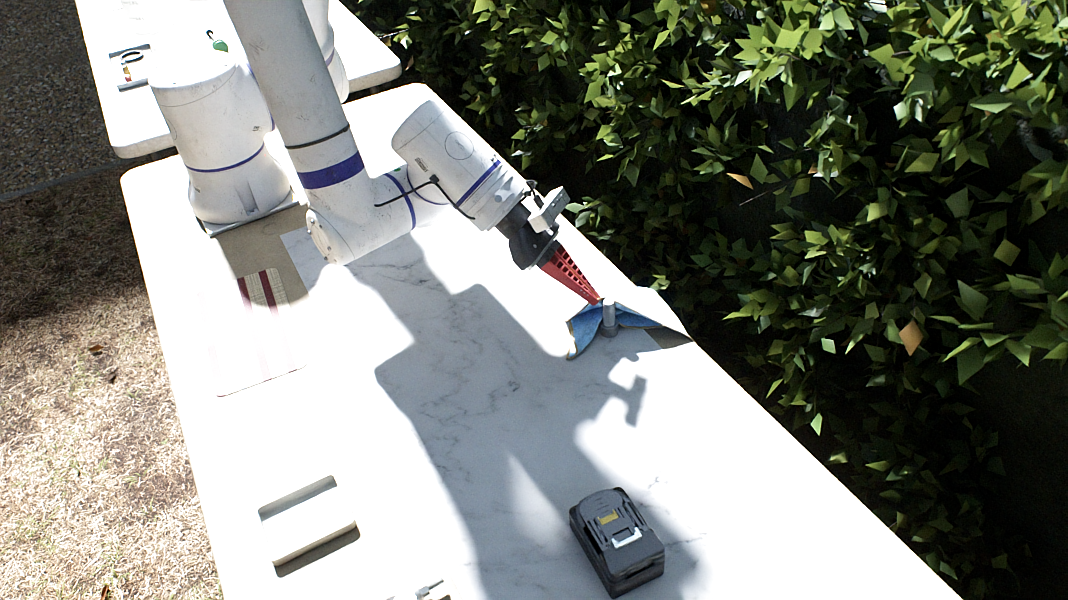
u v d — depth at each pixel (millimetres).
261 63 1020
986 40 767
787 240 1231
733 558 909
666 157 1400
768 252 1255
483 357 1187
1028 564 1051
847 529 927
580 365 1160
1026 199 858
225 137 1408
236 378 1192
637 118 1401
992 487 1060
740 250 1283
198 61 1397
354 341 1236
